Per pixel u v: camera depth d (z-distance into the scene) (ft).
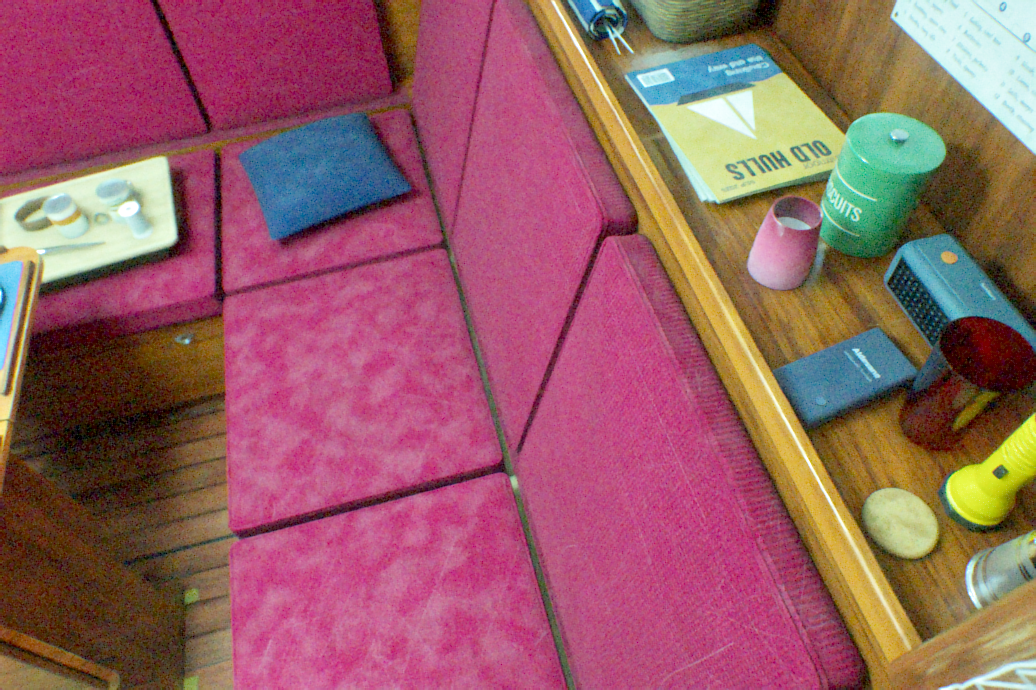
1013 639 1.237
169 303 5.317
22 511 3.736
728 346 2.407
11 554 3.566
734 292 2.607
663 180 2.775
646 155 2.842
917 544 2.014
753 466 2.326
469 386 4.761
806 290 2.598
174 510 5.887
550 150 3.419
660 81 3.275
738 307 2.566
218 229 5.859
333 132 5.784
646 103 3.193
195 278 5.427
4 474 3.459
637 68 3.439
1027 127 2.288
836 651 1.983
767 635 2.095
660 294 2.763
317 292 5.282
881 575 1.846
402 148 6.213
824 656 1.972
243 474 4.447
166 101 6.091
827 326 2.500
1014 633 1.231
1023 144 2.320
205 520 5.824
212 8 5.649
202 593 5.473
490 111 4.197
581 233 3.157
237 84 6.133
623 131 2.956
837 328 2.494
